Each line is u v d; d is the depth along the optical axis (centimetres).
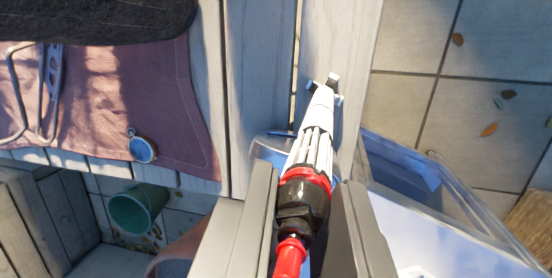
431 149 91.2
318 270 6.7
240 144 25.1
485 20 72.9
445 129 87.4
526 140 83.0
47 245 125.7
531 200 86.0
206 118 24.8
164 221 140.3
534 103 78.4
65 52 25.2
